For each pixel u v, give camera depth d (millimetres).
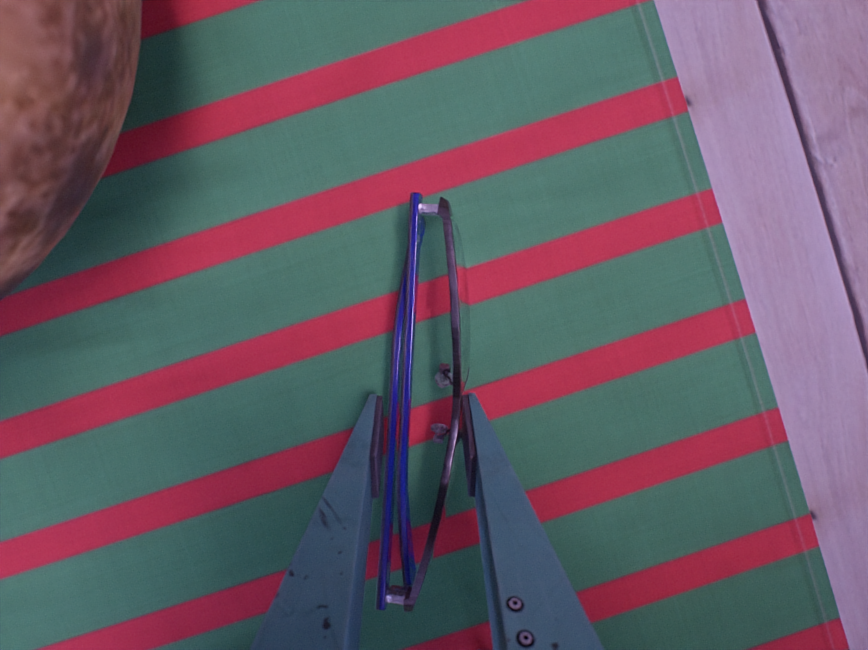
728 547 210
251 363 205
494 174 204
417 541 208
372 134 203
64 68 99
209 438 206
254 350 205
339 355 205
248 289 204
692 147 205
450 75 203
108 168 202
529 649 104
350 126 203
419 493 207
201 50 201
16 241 109
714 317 207
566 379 207
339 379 206
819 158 206
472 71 203
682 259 206
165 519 206
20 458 205
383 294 205
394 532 208
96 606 207
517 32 203
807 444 210
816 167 206
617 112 204
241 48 201
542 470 208
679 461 208
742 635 211
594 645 105
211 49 201
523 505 139
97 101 112
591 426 208
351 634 115
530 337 206
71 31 99
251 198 203
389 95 203
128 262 203
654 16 203
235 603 208
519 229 205
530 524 133
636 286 206
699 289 206
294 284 204
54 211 115
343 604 114
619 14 203
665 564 210
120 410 205
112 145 129
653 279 206
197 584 207
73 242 203
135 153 202
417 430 207
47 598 207
